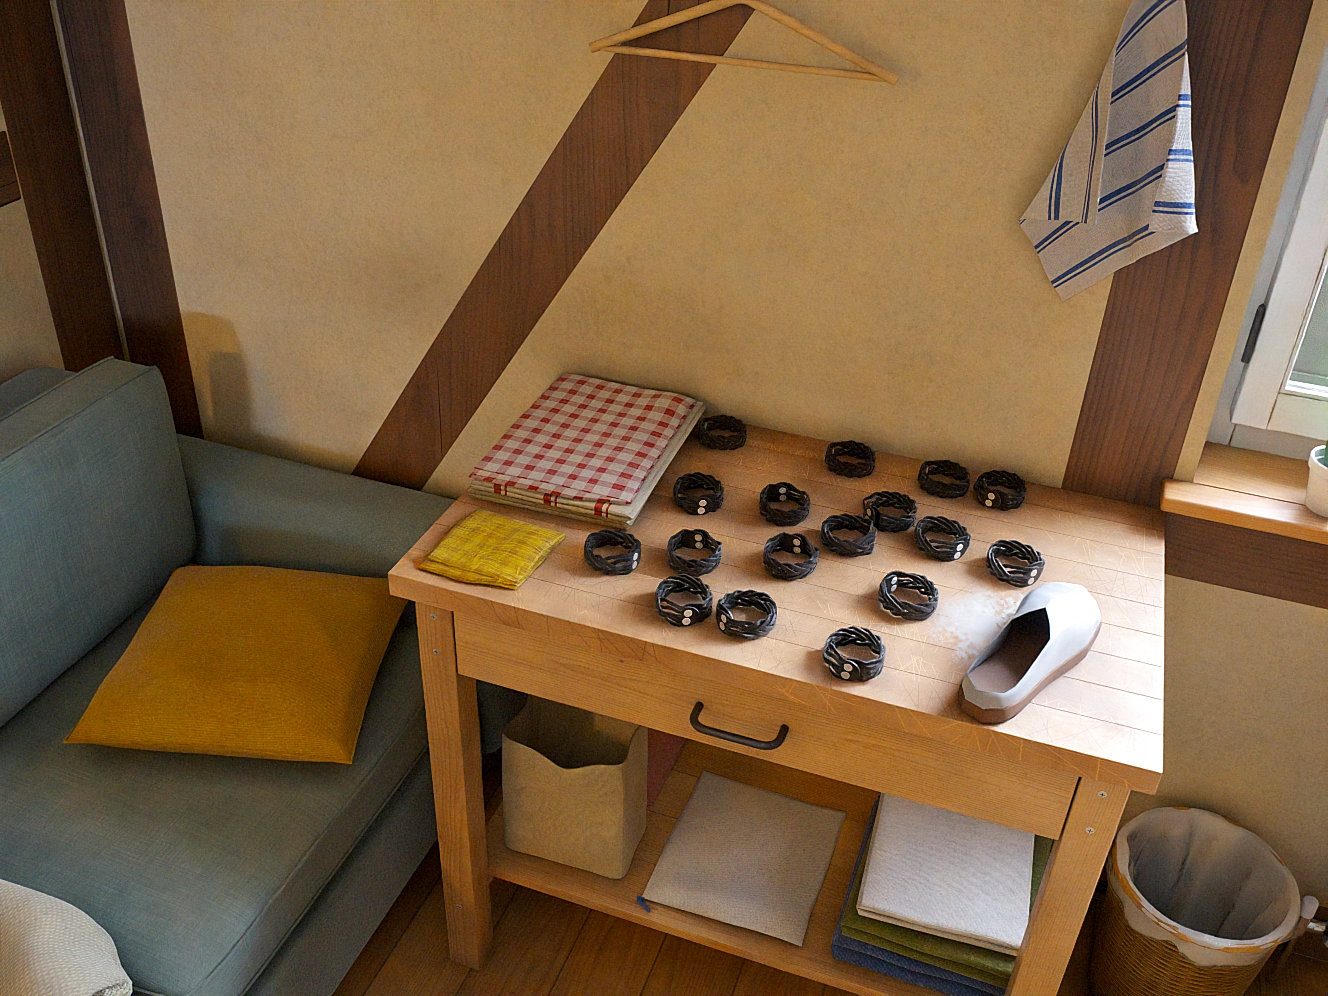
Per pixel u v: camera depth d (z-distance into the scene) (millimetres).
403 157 1877
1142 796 1997
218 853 1618
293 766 1764
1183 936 1721
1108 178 1528
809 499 1683
